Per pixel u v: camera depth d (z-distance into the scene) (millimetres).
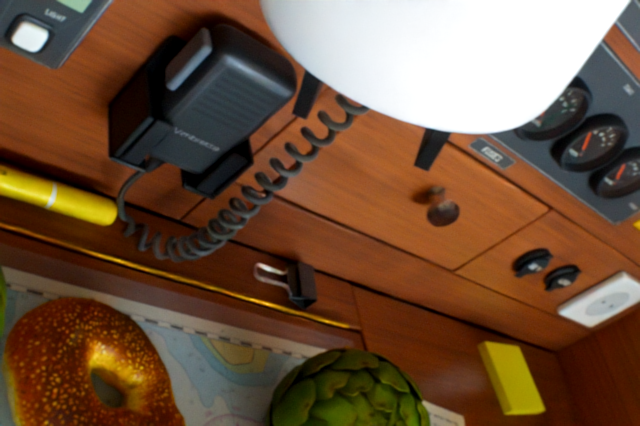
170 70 348
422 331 646
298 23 142
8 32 311
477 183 518
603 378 800
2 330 263
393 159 476
